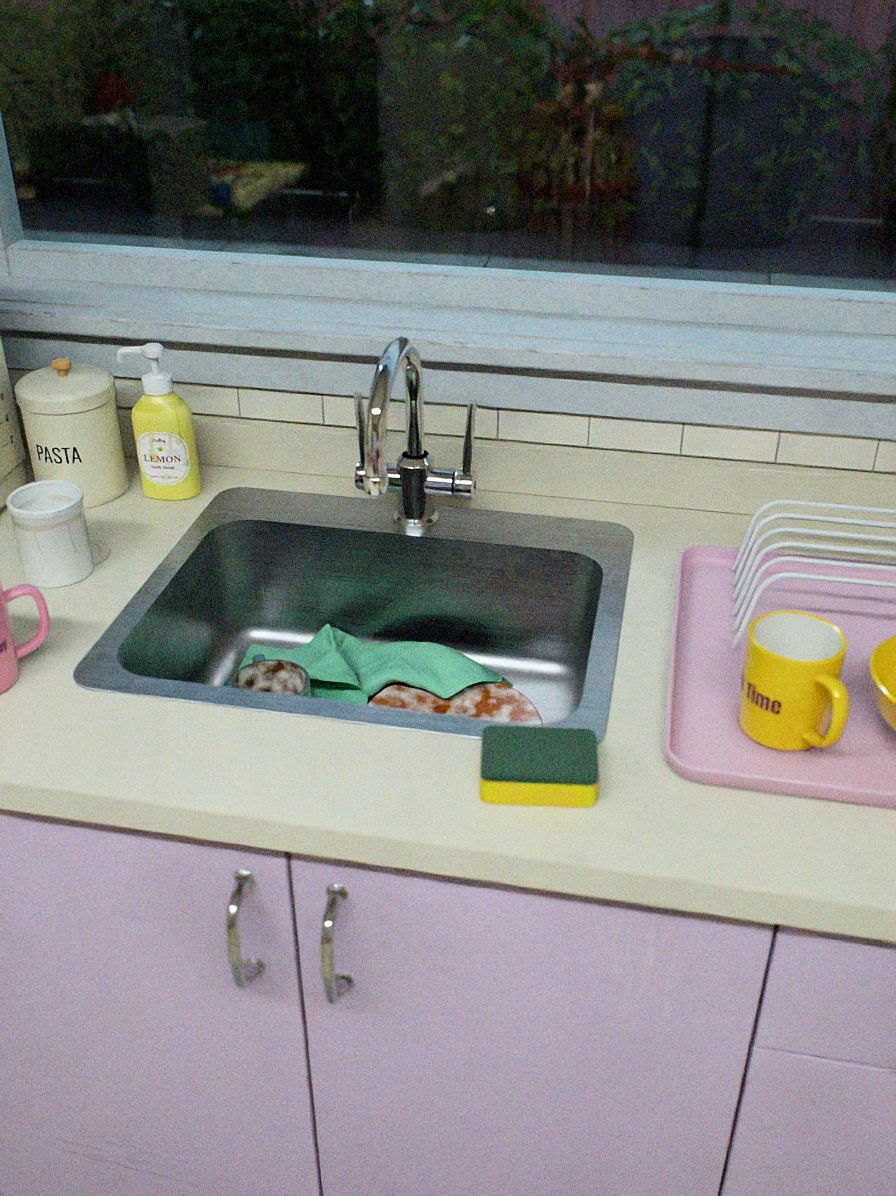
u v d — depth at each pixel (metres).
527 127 4.731
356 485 1.337
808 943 0.923
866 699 1.068
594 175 4.873
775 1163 1.071
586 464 1.384
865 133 4.962
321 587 1.386
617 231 5.015
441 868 0.928
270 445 1.455
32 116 5.059
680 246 4.822
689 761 0.994
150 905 1.056
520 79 4.557
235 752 1.009
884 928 0.870
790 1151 1.058
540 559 1.311
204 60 4.700
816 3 4.770
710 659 1.121
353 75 4.810
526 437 1.400
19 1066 1.233
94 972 1.123
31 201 5.419
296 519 1.360
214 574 1.358
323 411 1.435
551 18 4.523
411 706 1.304
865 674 1.101
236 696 1.071
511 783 0.940
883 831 0.928
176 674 1.275
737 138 4.434
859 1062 0.981
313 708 1.056
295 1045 1.121
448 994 1.039
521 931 0.979
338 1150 1.198
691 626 1.170
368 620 1.396
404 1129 1.157
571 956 0.983
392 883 0.980
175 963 1.092
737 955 0.945
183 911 1.051
